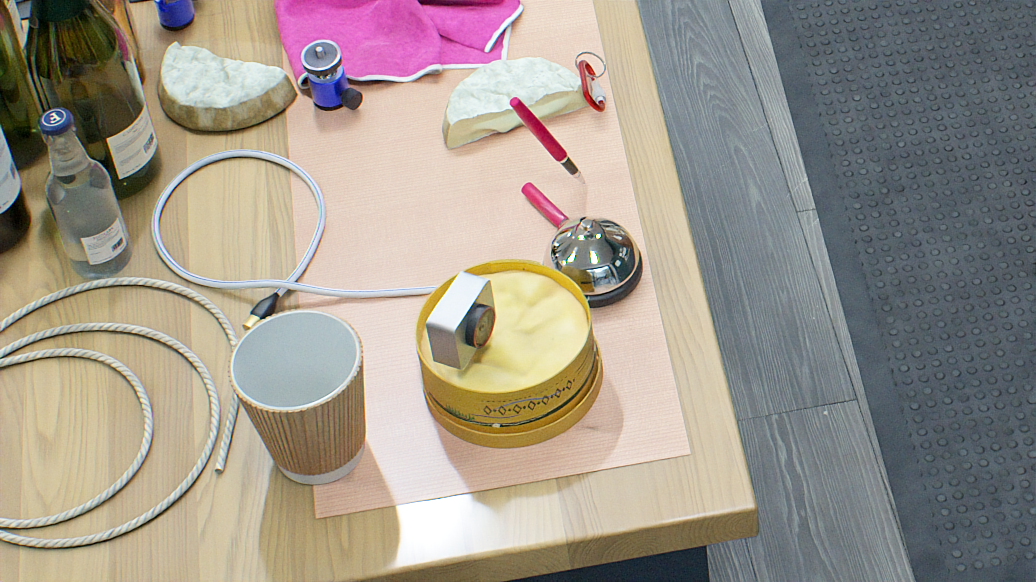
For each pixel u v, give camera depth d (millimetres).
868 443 2962
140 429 1795
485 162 2009
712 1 3564
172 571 1701
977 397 3005
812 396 3015
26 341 1851
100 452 1778
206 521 1734
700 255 3188
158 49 2109
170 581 1695
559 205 1974
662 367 1849
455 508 1748
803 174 3302
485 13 2132
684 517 1747
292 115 2048
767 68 3458
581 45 2118
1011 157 3318
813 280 3159
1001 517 2870
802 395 3016
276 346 1748
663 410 1818
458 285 1752
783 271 3170
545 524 1739
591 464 1779
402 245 1938
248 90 2025
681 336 1874
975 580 2807
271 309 1873
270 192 1981
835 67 3447
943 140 3340
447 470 1772
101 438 1788
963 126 3362
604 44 2120
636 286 1910
